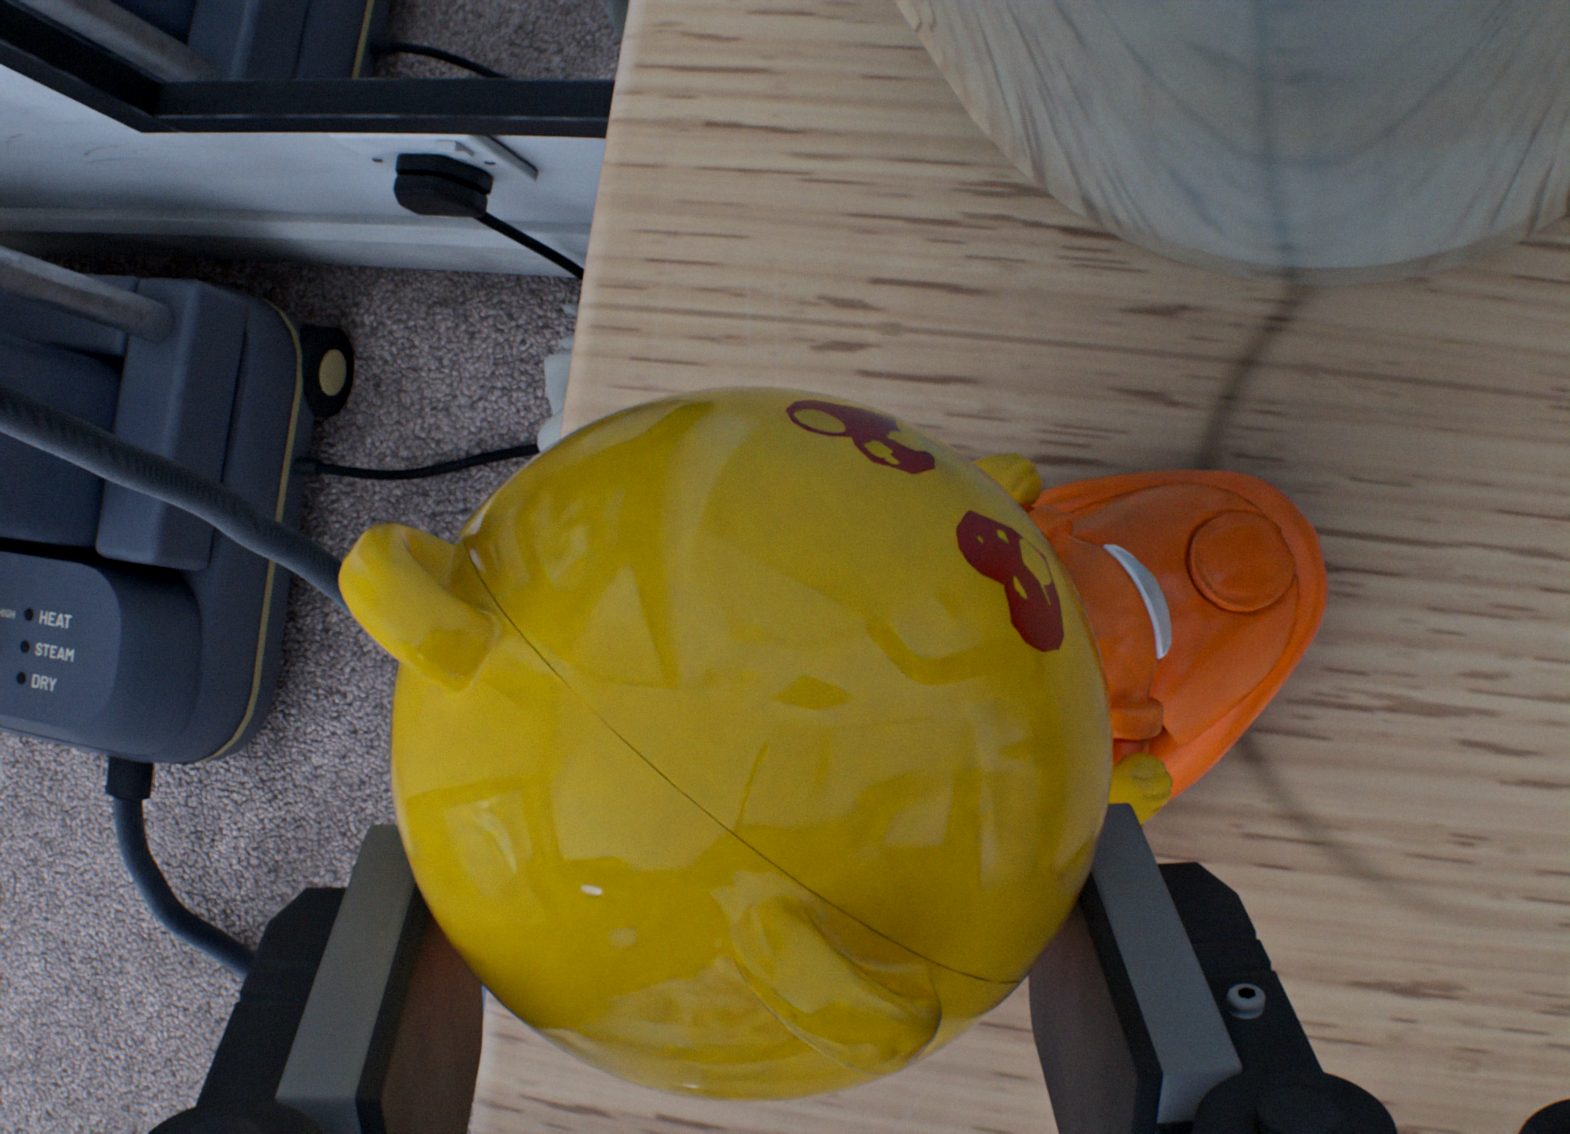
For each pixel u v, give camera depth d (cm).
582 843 10.0
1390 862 18.1
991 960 10.7
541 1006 10.7
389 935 11.6
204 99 78.6
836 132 20.4
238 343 106.5
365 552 10.4
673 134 21.0
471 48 67.7
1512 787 17.8
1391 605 18.3
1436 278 18.5
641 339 20.8
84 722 101.1
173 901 114.1
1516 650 18.0
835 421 11.2
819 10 20.6
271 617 112.7
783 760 9.8
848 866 9.9
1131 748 15.0
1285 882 18.4
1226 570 16.0
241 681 109.9
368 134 85.7
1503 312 18.2
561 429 21.2
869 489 10.6
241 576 108.6
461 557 11.1
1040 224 19.7
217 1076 10.6
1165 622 14.9
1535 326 18.1
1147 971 11.1
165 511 101.3
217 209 111.5
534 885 10.2
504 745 10.2
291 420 112.1
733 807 9.8
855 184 20.3
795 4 20.7
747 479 10.5
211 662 106.8
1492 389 18.2
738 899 9.8
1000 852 10.3
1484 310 18.3
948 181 20.0
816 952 9.4
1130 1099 10.3
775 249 20.5
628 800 9.9
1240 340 19.0
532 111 73.9
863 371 20.1
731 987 10.1
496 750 10.2
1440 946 17.9
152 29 68.2
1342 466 18.6
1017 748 10.4
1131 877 12.2
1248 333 19.0
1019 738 10.4
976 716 10.2
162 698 103.6
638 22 21.2
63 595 102.2
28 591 103.0
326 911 12.5
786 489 10.4
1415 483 18.4
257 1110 9.6
